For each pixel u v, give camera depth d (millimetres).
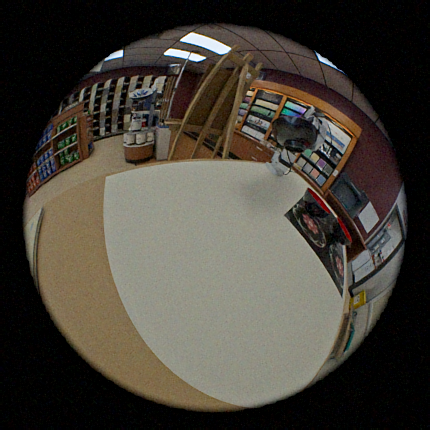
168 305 79
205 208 168
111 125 2113
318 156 1368
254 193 244
